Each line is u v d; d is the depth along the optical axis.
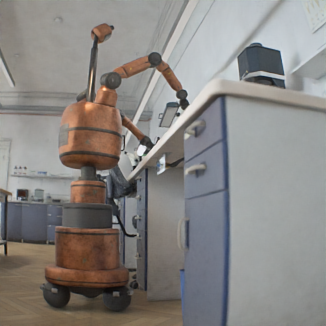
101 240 1.724
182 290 1.399
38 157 7.063
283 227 0.876
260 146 0.907
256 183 0.883
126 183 2.541
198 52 4.218
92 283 1.629
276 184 0.896
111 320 1.514
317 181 0.932
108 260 1.734
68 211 1.786
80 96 2.173
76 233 1.692
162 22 4.384
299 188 0.911
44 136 7.179
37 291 2.016
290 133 0.940
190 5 2.178
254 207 0.868
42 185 6.968
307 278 0.865
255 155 0.898
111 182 2.678
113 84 1.900
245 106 0.922
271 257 0.852
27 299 1.747
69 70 5.877
